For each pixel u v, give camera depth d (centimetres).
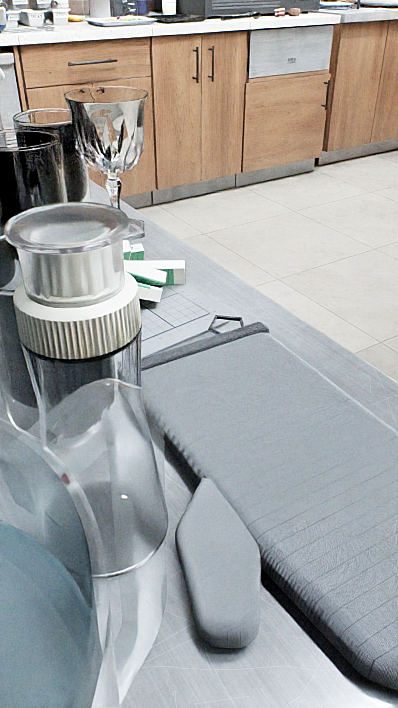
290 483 34.4
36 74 262.8
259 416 39.4
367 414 39.6
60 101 274.0
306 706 26.3
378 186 362.0
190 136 320.0
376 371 47.5
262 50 319.3
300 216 320.0
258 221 313.8
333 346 50.5
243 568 29.9
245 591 28.8
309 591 28.8
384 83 387.5
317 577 29.2
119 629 29.2
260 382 42.6
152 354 49.1
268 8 324.2
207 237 295.9
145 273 55.3
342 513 32.6
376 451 36.7
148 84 293.2
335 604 28.0
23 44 252.6
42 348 24.3
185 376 43.2
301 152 368.1
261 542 31.2
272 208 330.1
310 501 33.3
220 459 36.0
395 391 45.3
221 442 37.3
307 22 323.6
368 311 234.5
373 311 234.5
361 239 294.2
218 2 307.1
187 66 299.9
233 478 34.7
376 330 222.6
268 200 340.9
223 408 40.1
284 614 29.9
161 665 27.8
